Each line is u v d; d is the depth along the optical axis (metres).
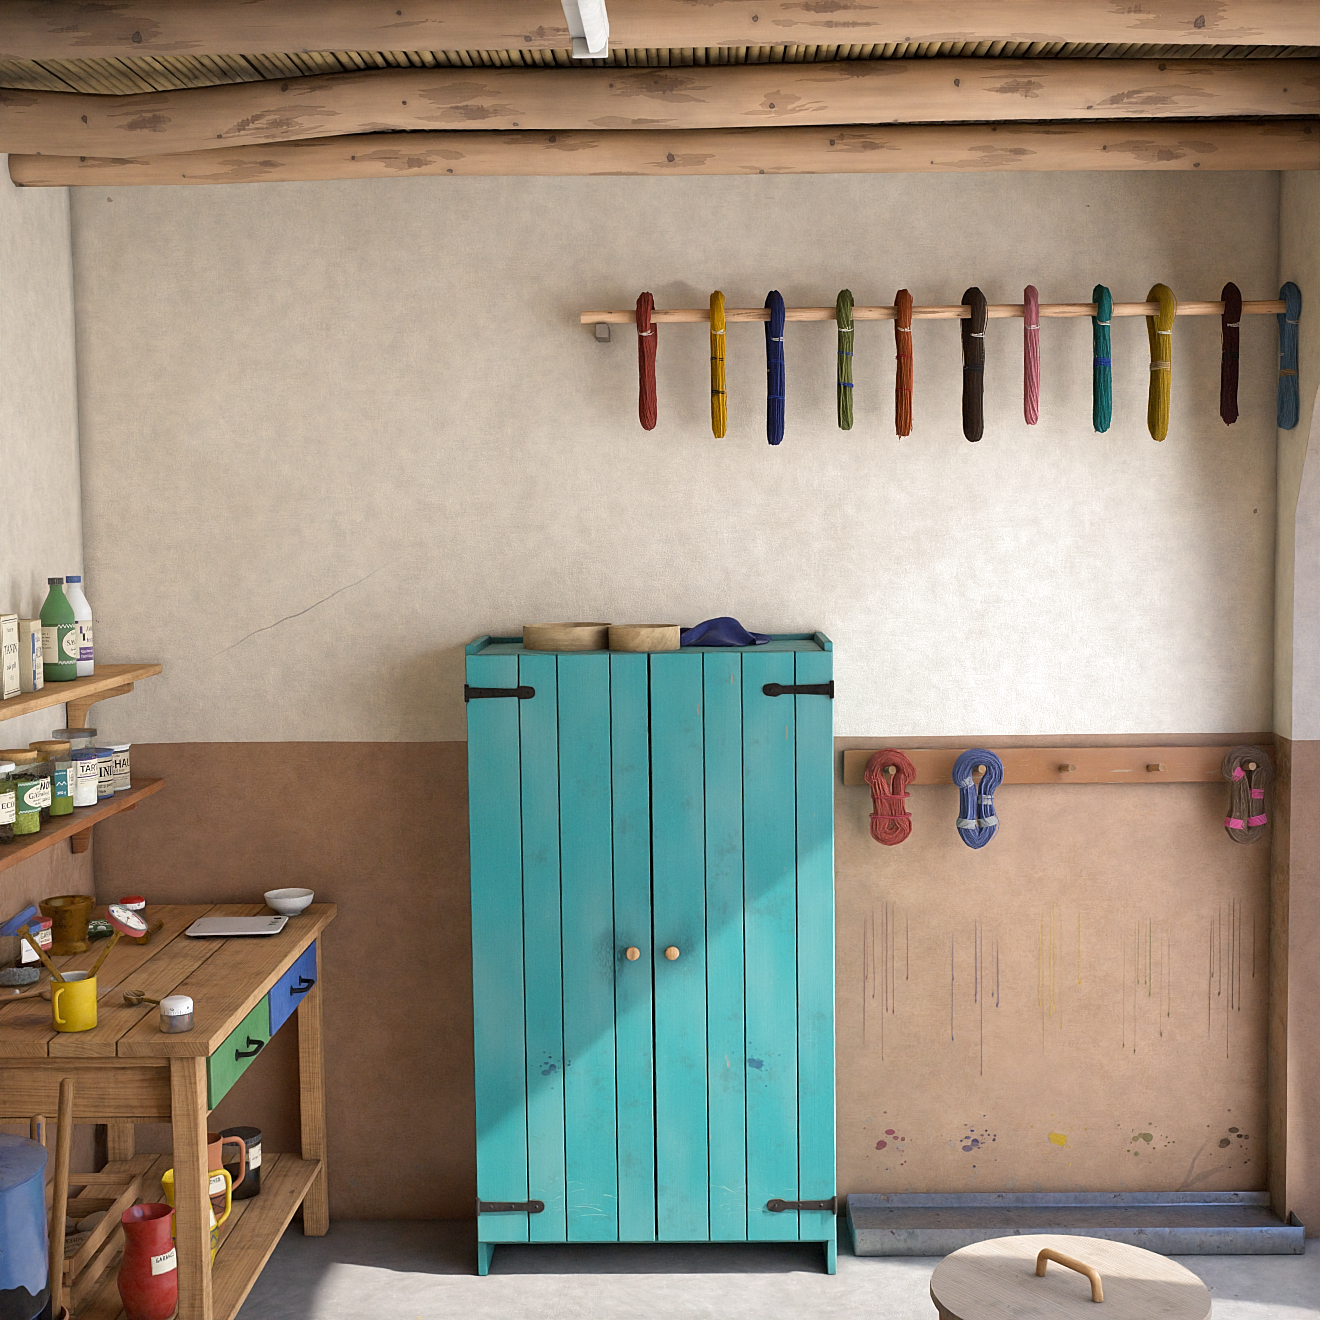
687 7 2.966
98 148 3.677
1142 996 4.748
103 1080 3.619
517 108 3.619
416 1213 4.832
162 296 4.660
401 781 4.744
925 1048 4.770
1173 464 4.643
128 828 4.769
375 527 4.695
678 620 4.698
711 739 4.333
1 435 4.171
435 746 4.735
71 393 4.639
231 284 4.654
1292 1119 4.611
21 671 3.946
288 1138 4.824
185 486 4.697
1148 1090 4.767
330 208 4.634
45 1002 3.807
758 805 4.343
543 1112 4.411
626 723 4.334
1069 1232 4.535
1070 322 4.619
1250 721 4.688
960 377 4.635
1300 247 4.427
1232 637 4.673
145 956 4.196
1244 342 4.614
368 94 3.619
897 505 4.663
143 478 4.698
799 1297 4.322
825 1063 4.388
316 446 4.683
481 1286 4.407
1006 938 4.744
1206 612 4.669
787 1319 4.206
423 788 4.744
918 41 3.016
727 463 4.664
